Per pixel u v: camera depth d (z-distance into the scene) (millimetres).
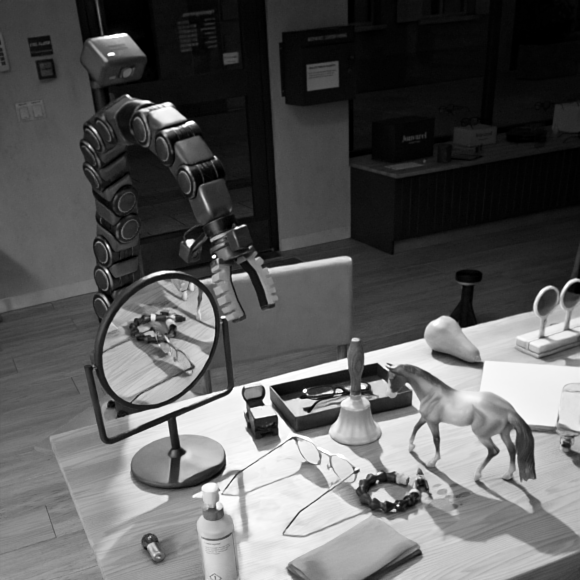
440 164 4154
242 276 1626
